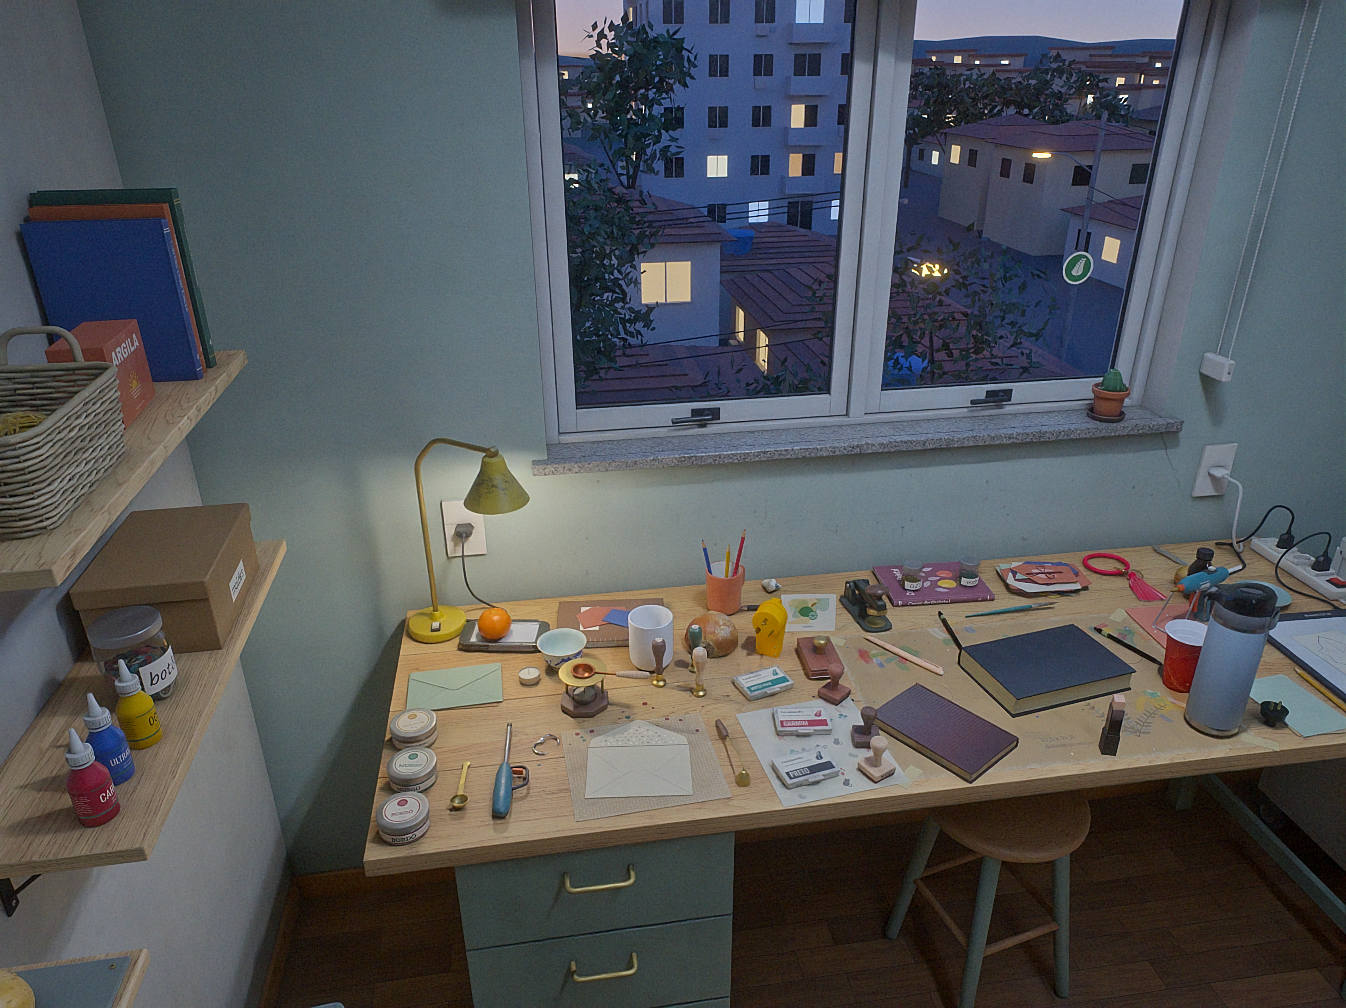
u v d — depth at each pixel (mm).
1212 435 2050
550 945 1461
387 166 1567
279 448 1740
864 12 1666
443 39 1502
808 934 2089
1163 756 1494
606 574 1960
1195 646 1583
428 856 1327
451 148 1571
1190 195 1882
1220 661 1481
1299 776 2218
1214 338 1949
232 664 1257
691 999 1565
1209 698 1511
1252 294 1920
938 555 2071
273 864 2032
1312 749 1518
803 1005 1935
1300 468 2124
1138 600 1917
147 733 1082
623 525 1918
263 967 1920
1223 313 1928
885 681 1675
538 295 1769
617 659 1743
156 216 1221
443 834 1355
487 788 1439
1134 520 2114
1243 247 1841
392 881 2204
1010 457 1994
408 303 1666
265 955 1937
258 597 1393
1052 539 2101
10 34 1213
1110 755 1495
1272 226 1864
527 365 1746
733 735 1546
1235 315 1934
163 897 1470
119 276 1219
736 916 2134
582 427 1910
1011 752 1503
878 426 1974
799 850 2308
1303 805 2213
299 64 1486
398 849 1330
